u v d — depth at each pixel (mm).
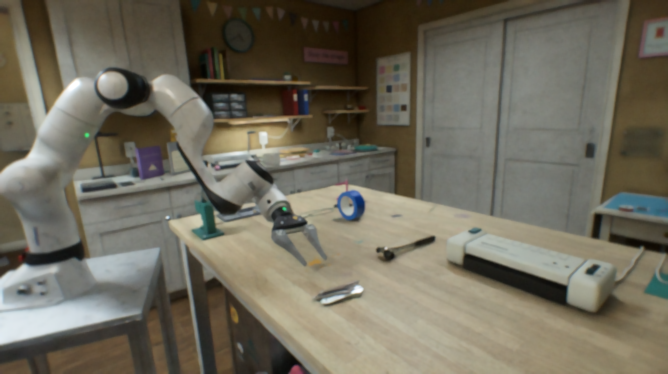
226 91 3052
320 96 3710
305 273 935
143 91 868
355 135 4126
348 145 3748
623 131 2185
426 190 3515
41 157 896
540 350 611
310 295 822
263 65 3237
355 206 1328
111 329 832
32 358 1147
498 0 2635
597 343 623
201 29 2839
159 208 2282
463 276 886
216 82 2773
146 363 879
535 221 2767
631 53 2091
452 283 853
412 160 3567
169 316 1292
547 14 2452
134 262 1142
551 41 2463
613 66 2159
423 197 3561
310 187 3058
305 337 670
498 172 2934
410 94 3434
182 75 2512
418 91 3340
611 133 2235
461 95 3033
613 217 1867
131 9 2254
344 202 1408
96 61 2185
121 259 1170
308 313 750
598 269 743
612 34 2192
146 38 2339
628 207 1842
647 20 2011
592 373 555
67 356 1951
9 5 2108
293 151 3312
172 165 2481
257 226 1338
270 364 1257
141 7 2294
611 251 999
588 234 1948
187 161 937
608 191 2302
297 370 1189
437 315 725
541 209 2716
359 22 3814
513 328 674
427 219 1344
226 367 1820
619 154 2222
